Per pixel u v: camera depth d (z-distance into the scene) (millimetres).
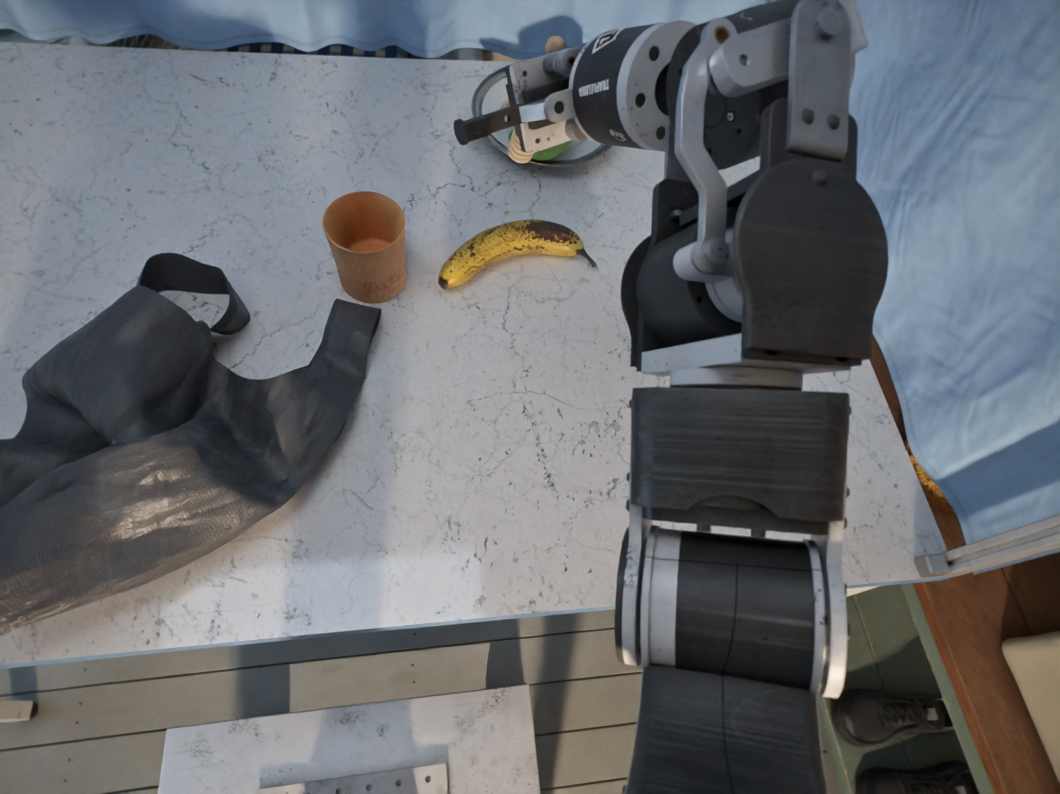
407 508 577
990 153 555
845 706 1197
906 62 670
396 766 770
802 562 235
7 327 619
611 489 606
